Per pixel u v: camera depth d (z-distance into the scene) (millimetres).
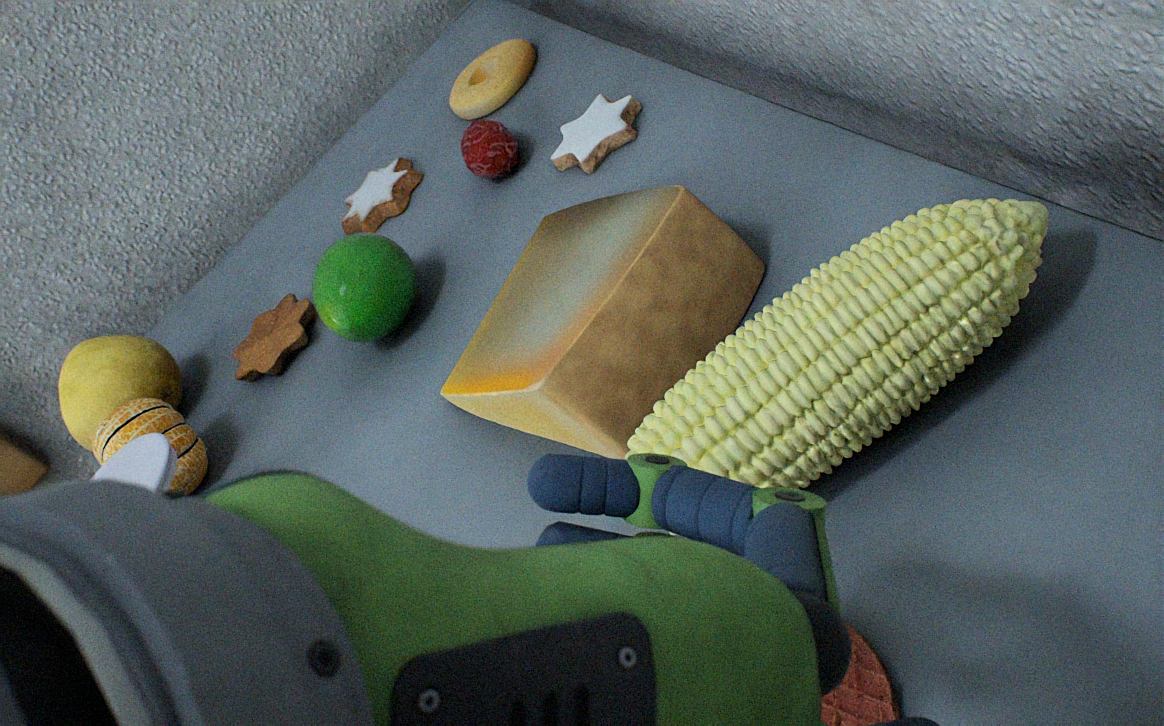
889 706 327
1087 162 426
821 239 467
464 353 552
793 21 523
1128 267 375
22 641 117
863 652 341
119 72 788
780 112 535
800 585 208
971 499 357
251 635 122
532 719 157
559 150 615
